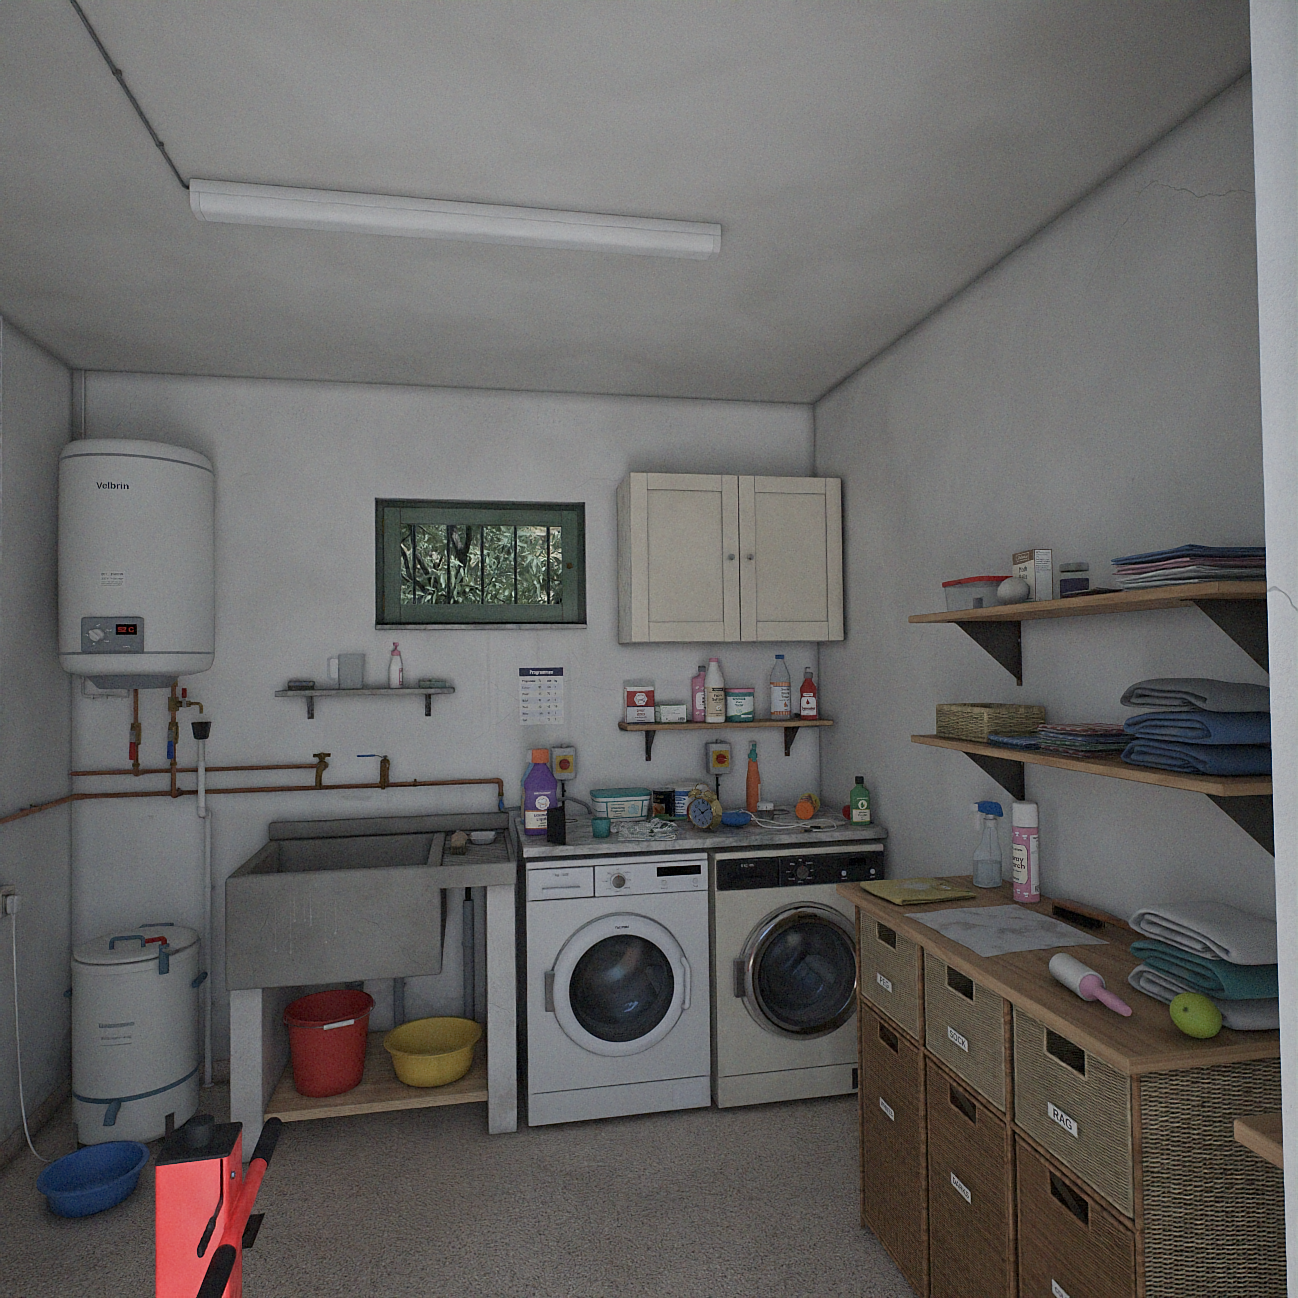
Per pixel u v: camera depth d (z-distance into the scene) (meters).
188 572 2.830
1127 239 1.903
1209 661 1.700
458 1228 2.307
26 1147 2.725
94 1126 2.612
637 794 3.231
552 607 3.461
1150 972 1.544
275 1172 2.574
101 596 2.689
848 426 3.313
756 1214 2.350
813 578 3.320
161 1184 0.851
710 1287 2.077
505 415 3.405
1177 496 1.774
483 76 1.591
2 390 2.643
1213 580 1.466
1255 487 1.598
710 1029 2.972
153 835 3.128
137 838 3.117
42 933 2.862
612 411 3.486
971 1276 1.788
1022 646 2.277
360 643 3.280
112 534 2.697
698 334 2.854
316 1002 2.956
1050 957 1.737
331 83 1.605
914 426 2.821
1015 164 1.896
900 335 2.886
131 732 3.001
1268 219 0.613
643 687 3.374
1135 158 1.878
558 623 3.494
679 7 1.430
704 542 3.241
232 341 2.864
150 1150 2.700
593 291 2.515
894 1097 2.113
